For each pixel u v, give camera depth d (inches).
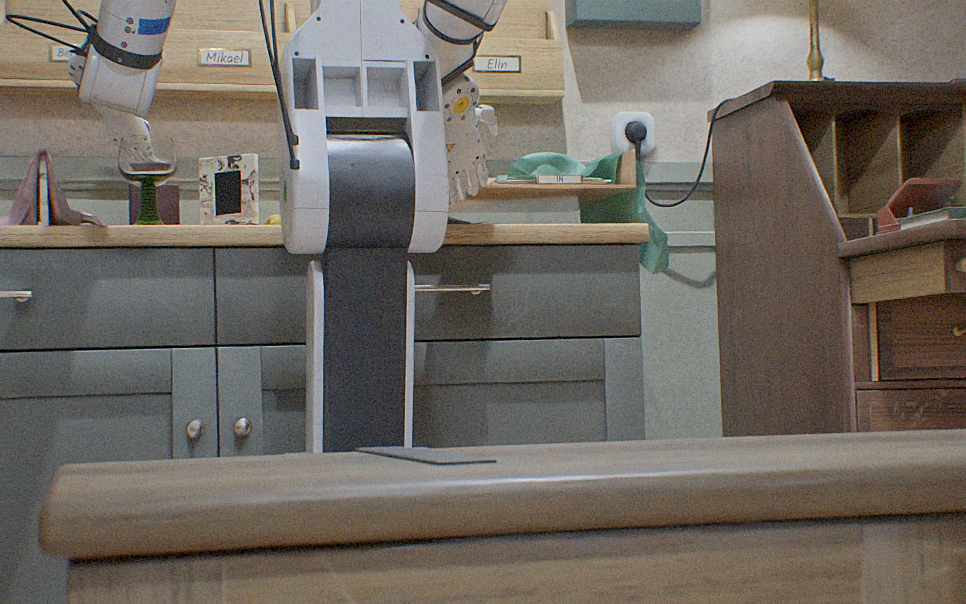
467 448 46.97
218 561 28.96
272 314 94.39
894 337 101.24
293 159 76.21
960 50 127.12
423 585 29.89
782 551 31.71
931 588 32.44
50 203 94.81
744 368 115.12
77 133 109.97
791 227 107.11
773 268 109.99
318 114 77.44
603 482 30.41
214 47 109.23
